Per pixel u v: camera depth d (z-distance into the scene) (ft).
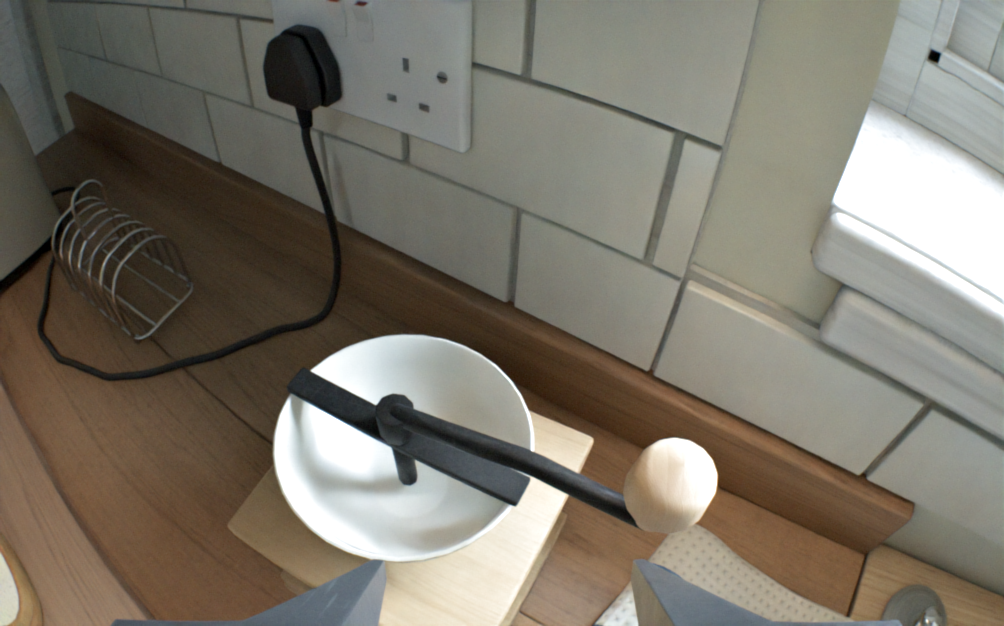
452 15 0.816
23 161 1.386
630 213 0.910
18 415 1.109
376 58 0.955
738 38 0.636
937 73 0.874
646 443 1.207
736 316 0.910
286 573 0.828
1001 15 0.729
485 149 0.995
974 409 0.682
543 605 0.993
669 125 0.777
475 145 1.002
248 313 1.461
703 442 1.101
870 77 0.586
